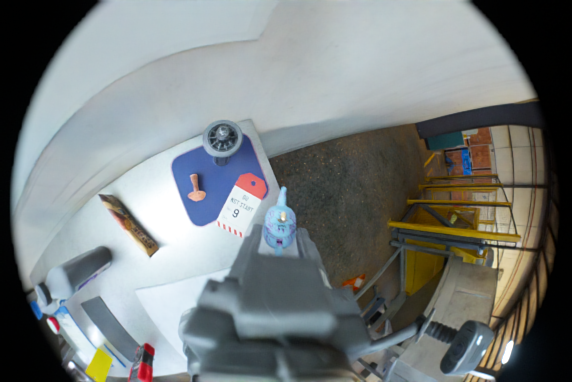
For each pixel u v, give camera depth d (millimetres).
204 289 65
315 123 649
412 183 2465
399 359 607
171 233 288
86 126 63
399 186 2201
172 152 283
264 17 72
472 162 3730
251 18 69
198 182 308
